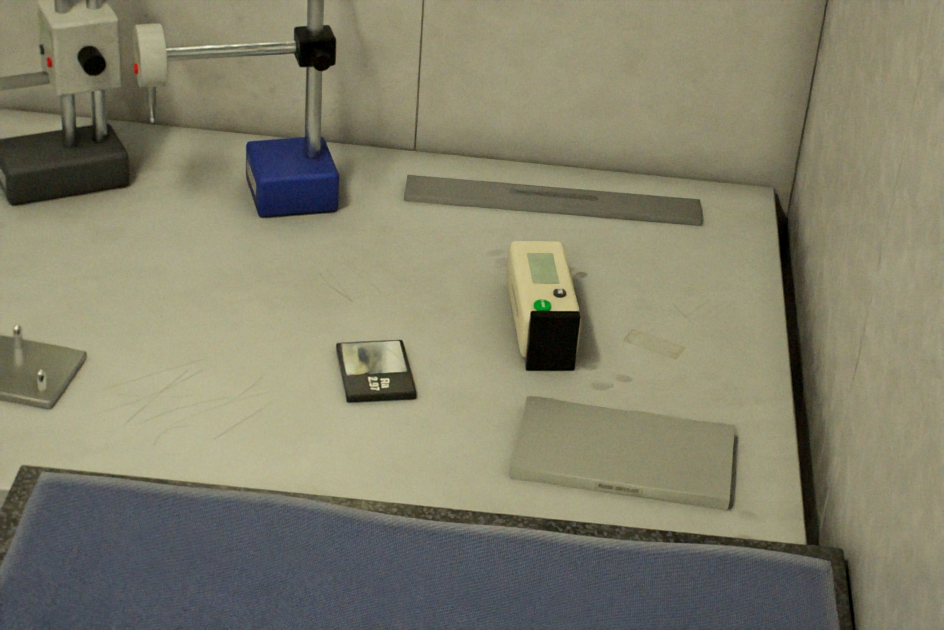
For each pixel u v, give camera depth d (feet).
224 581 4.452
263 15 6.323
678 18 6.244
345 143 6.573
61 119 6.073
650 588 4.554
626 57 6.332
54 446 5.068
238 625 4.336
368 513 4.694
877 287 4.729
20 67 6.481
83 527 4.563
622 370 5.577
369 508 4.717
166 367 5.401
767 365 5.662
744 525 5.039
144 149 6.403
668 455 5.201
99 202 6.101
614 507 5.055
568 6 6.243
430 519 4.702
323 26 5.918
